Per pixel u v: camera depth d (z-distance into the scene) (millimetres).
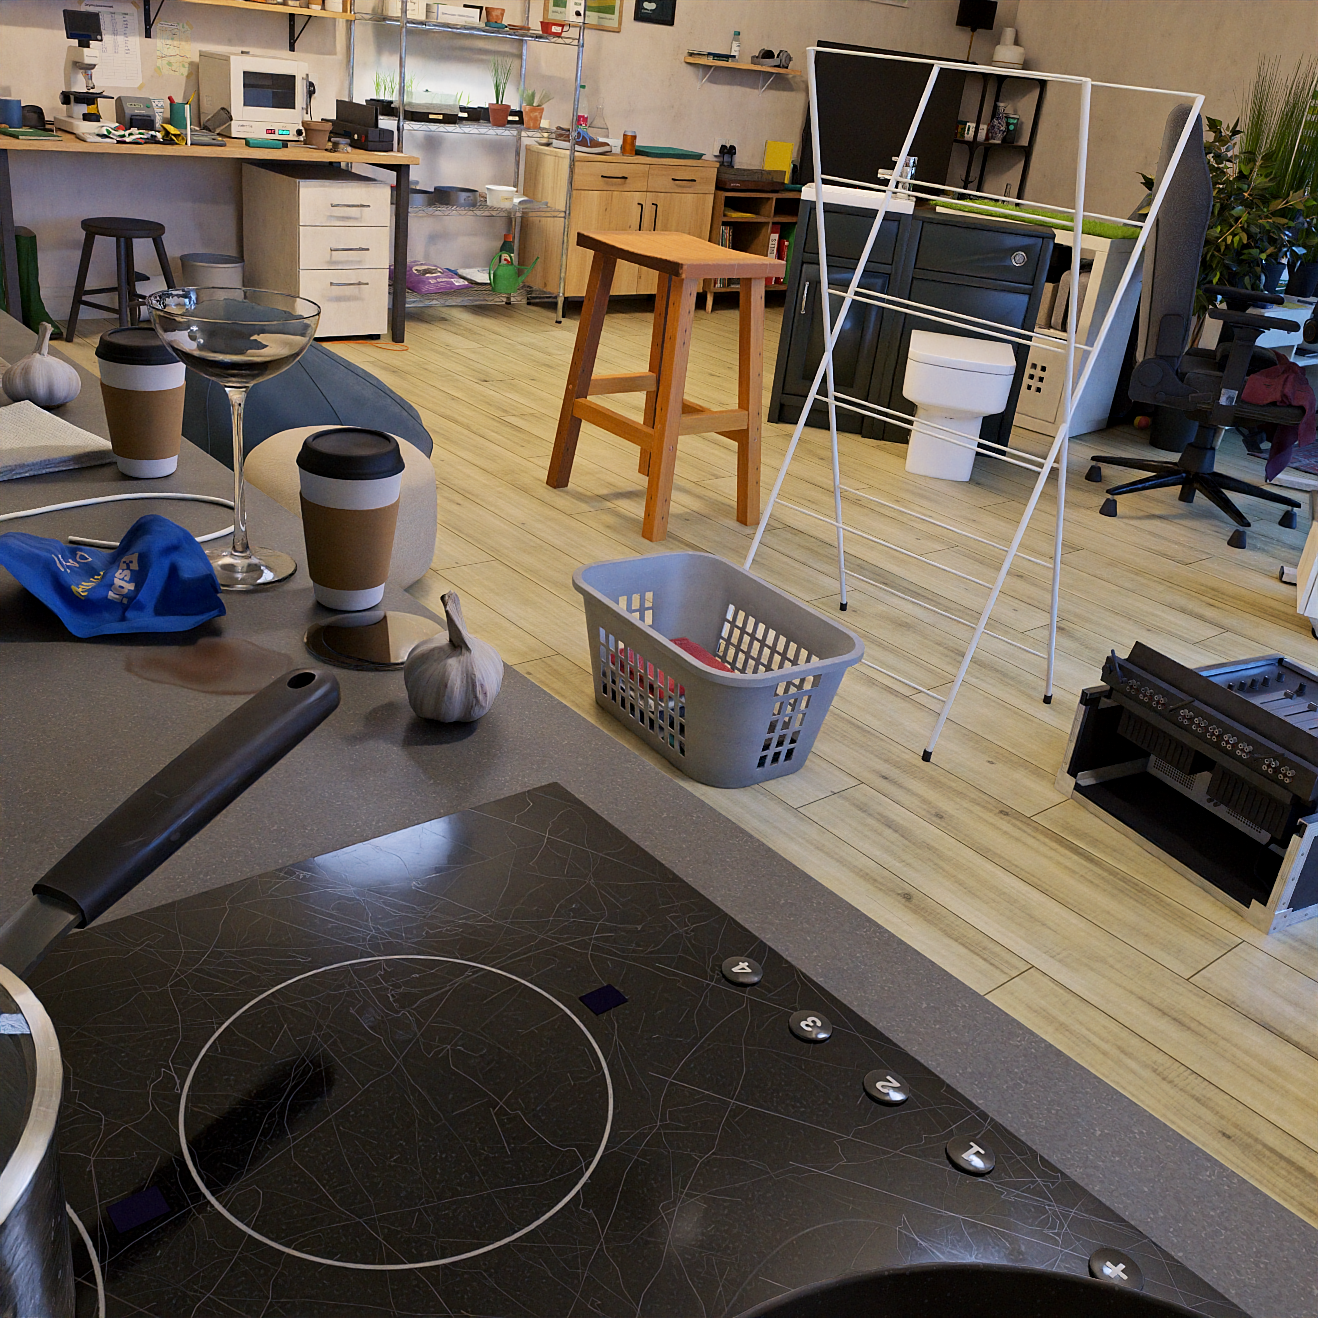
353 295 5363
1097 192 8024
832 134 7284
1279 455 4626
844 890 2225
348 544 816
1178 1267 433
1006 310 4685
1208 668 2705
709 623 2866
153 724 689
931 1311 364
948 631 3320
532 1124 459
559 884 590
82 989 495
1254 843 2496
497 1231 416
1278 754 2192
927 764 2666
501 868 596
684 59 6718
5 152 4316
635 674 2564
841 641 2556
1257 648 3450
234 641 788
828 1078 496
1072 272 2360
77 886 411
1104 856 2418
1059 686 3088
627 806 668
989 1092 507
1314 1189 1718
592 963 542
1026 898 2264
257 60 5016
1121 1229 445
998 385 4321
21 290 4985
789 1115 476
